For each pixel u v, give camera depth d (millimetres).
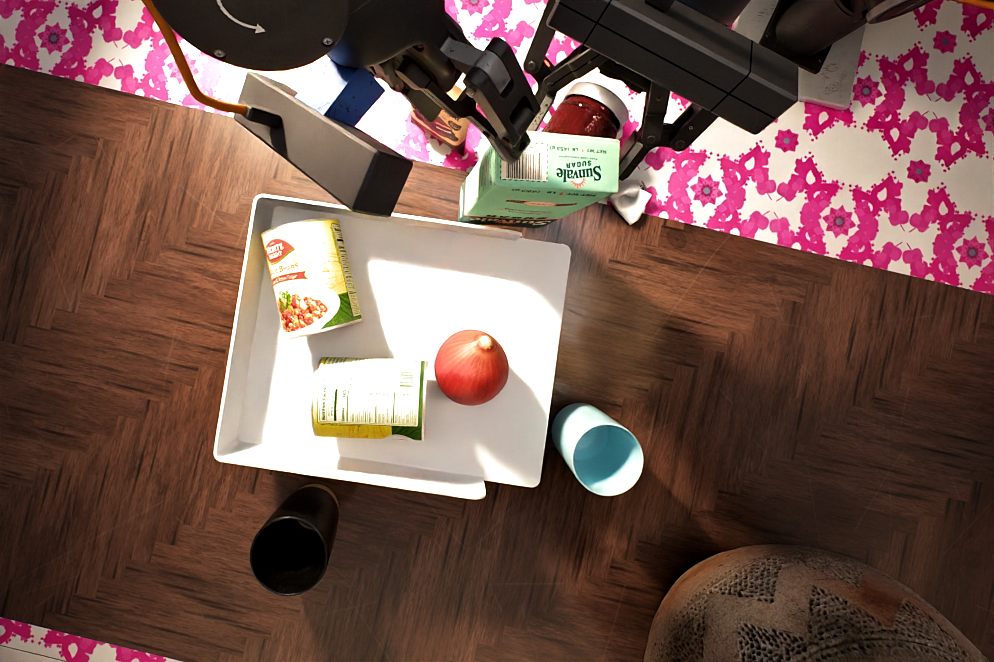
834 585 403
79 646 566
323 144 232
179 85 589
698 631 416
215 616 566
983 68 590
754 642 386
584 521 570
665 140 339
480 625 566
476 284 506
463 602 566
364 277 507
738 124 248
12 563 568
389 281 507
